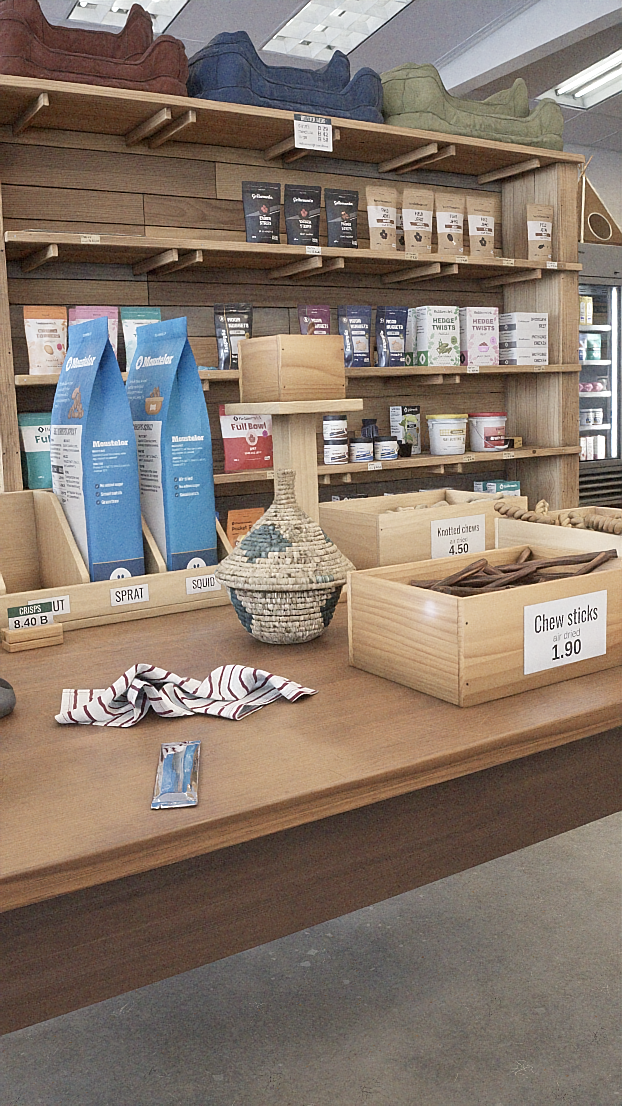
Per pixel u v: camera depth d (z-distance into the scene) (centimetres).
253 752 88.2
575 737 95.6
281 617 123.0
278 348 142.6
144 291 350.9
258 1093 141.0
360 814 87.7
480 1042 150.6
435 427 394.0
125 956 76.7
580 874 203.0
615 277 720.6
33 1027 157.9
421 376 389.4
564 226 407.7
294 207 342.4
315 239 346.4
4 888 66.3
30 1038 155.1
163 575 146.1
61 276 334.3
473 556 123.5
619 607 109.7
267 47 579.3
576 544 128.4
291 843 84.0
